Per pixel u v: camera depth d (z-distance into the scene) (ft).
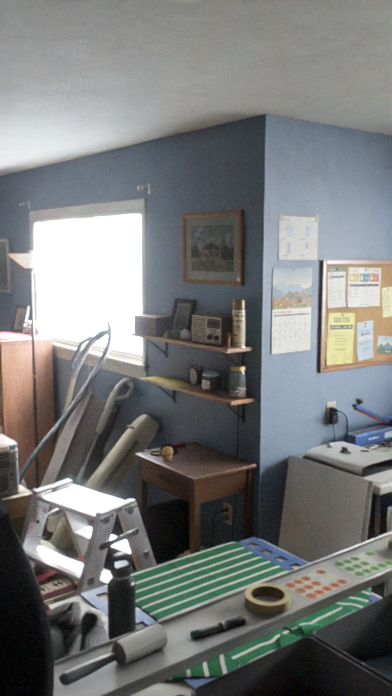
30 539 9.541
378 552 5.993
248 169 11.096
